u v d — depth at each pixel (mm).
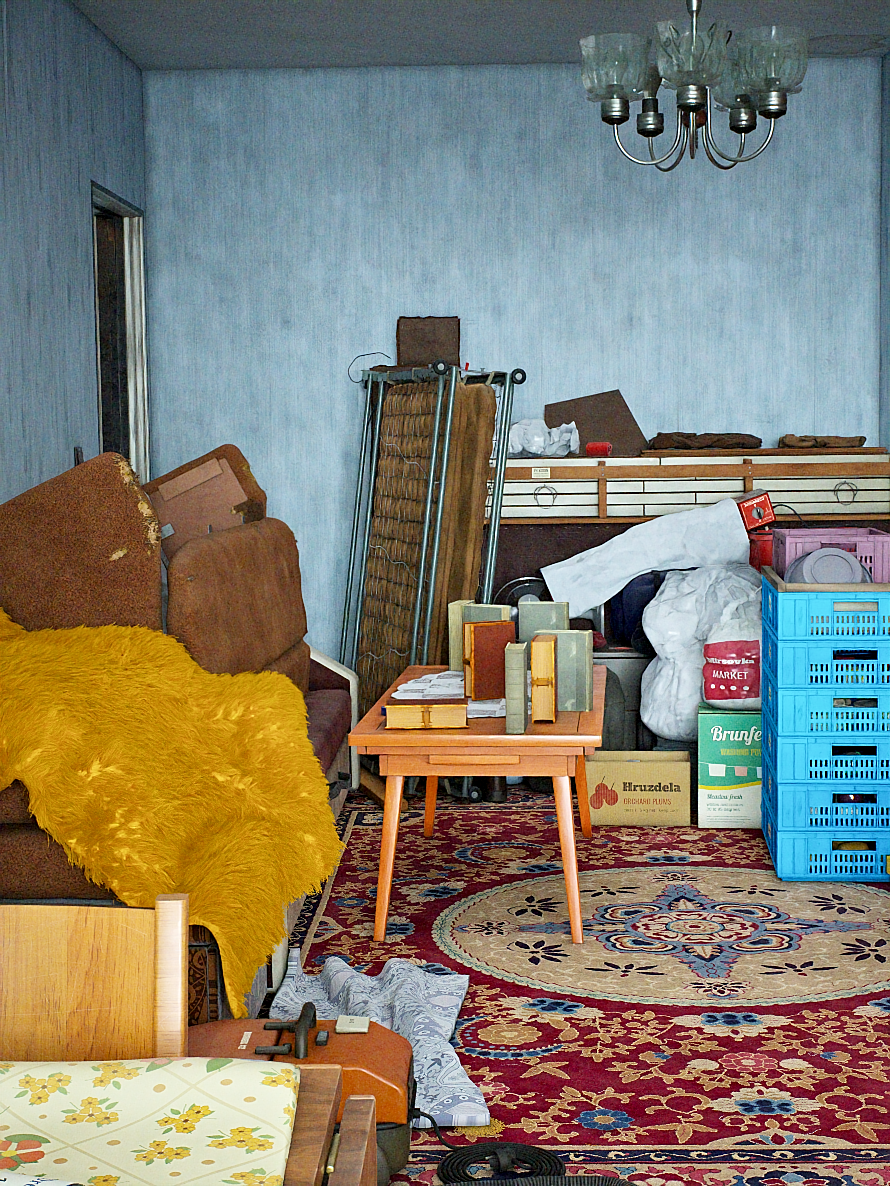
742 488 6861
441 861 5243
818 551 5006
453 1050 3487
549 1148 3167
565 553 6794
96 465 4305
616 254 7233
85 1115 1304
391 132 7212
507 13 6288
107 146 6552
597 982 4097
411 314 7273
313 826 3955
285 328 7290
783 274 7224
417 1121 3246
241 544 4838
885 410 7142
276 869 3834
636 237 7225
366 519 6741
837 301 7229
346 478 7337
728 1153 3135
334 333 7287
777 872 4958
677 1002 3949
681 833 5555
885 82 7075
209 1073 1341
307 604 7386
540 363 7278
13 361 5242
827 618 4898
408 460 6368
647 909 4700
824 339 7243
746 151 7186
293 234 7257
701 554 6530
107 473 4301
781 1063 3568
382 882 4448
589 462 6866
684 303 7244
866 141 7171
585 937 4454
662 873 5070
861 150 7175
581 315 7258
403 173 7225
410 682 5203
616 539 6558
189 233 7266
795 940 4404
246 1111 1297
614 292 7246
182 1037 1528
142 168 7201
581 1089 3444
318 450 7330
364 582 6762
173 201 7256
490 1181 2939
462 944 4409
